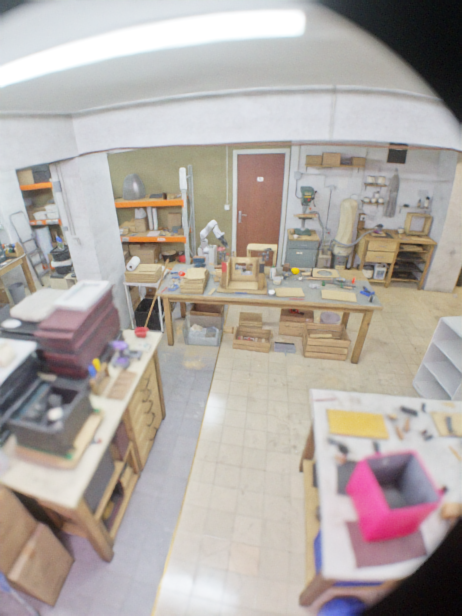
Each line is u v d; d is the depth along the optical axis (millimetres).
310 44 983
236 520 2097
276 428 2748
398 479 1352
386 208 4628
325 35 848
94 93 1842
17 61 892
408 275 4744
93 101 2195
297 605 1583
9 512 1393
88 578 1827
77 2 539
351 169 4518
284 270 3711
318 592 1374
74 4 547
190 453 2612
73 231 3316
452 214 3897
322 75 1633
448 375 2620
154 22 742
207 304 4324
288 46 1030
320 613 1426
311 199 4602
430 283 4514
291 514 2086
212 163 5062
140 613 1638
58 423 1452
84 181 3053
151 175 5441
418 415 1719
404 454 1268
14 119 2009
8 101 1606
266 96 2188
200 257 4003
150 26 762
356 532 1231
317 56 1168
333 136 2207
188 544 1986
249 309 4566
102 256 3547
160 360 3720
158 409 2759
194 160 5112
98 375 1939
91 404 1728
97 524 1689
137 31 777
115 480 1970
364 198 4619
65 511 1802
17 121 2040
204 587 1746
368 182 4433
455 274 4312
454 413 1664
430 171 4156
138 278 3861
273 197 5093
